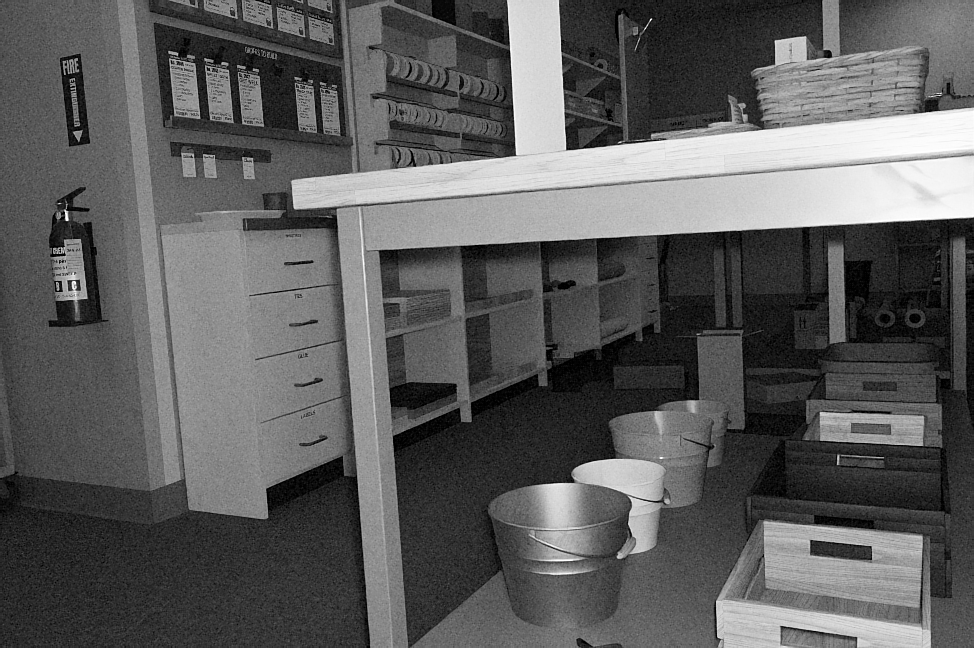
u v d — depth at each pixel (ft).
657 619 4.374
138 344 8.386
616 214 3.203
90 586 6.992
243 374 8.342
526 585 4.356
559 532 4.201
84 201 8.449
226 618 6.229
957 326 9.319
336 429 9.473
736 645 3.657
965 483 6.210
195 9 9.018
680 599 4.589
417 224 3.602
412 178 3.416
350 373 3.832
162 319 8.652
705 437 6.064
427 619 6.012
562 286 16.294
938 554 4.398
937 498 5.554
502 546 4.434
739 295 11.367
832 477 5.836
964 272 9.229
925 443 5.915
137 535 8.192
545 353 14.678
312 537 7.838
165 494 8.652
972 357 14.969
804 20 24.633
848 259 24.838
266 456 8.467
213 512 8.748
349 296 3.785
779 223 2.943
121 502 8.700
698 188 3.054
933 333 13.632
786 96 4.615
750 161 2.821
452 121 13.225
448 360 12.284
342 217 3.753
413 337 12.510
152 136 8.559
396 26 12.308
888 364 8.158
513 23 3.498
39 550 7.937
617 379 13.993
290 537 7.874
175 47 8.781
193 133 9.039
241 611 6.333
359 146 11.642
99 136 8.247
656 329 21.017
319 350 9.220
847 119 4.506
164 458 8.659
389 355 12.263
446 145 13.321
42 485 9.253
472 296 13.716
